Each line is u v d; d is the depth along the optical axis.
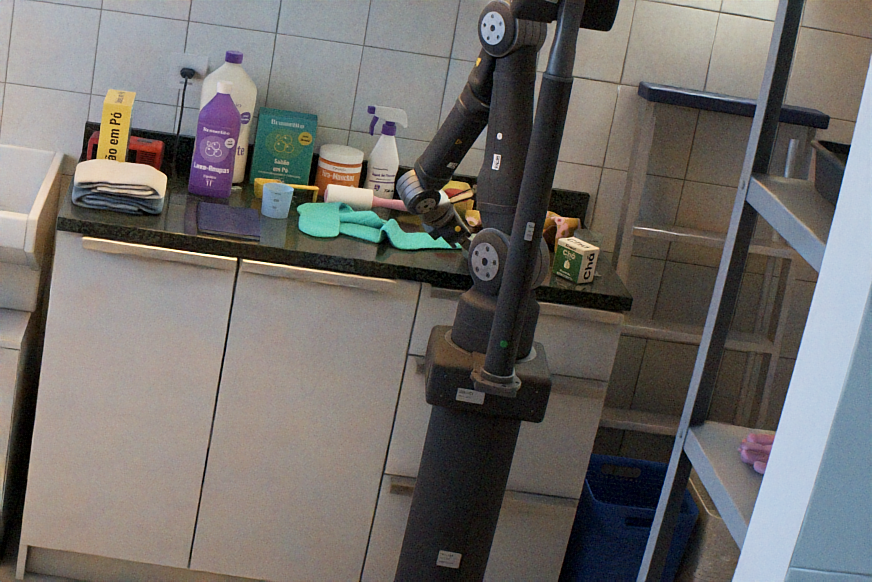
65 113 3.838
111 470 3.521
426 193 3.085
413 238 3.443
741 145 3.661
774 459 1.541
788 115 3.535
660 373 3.846
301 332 3.378
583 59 3.652
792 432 1.505
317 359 3.391
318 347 3.383
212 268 3.360
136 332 3.421
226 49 3.748
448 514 2.978
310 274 3.303
